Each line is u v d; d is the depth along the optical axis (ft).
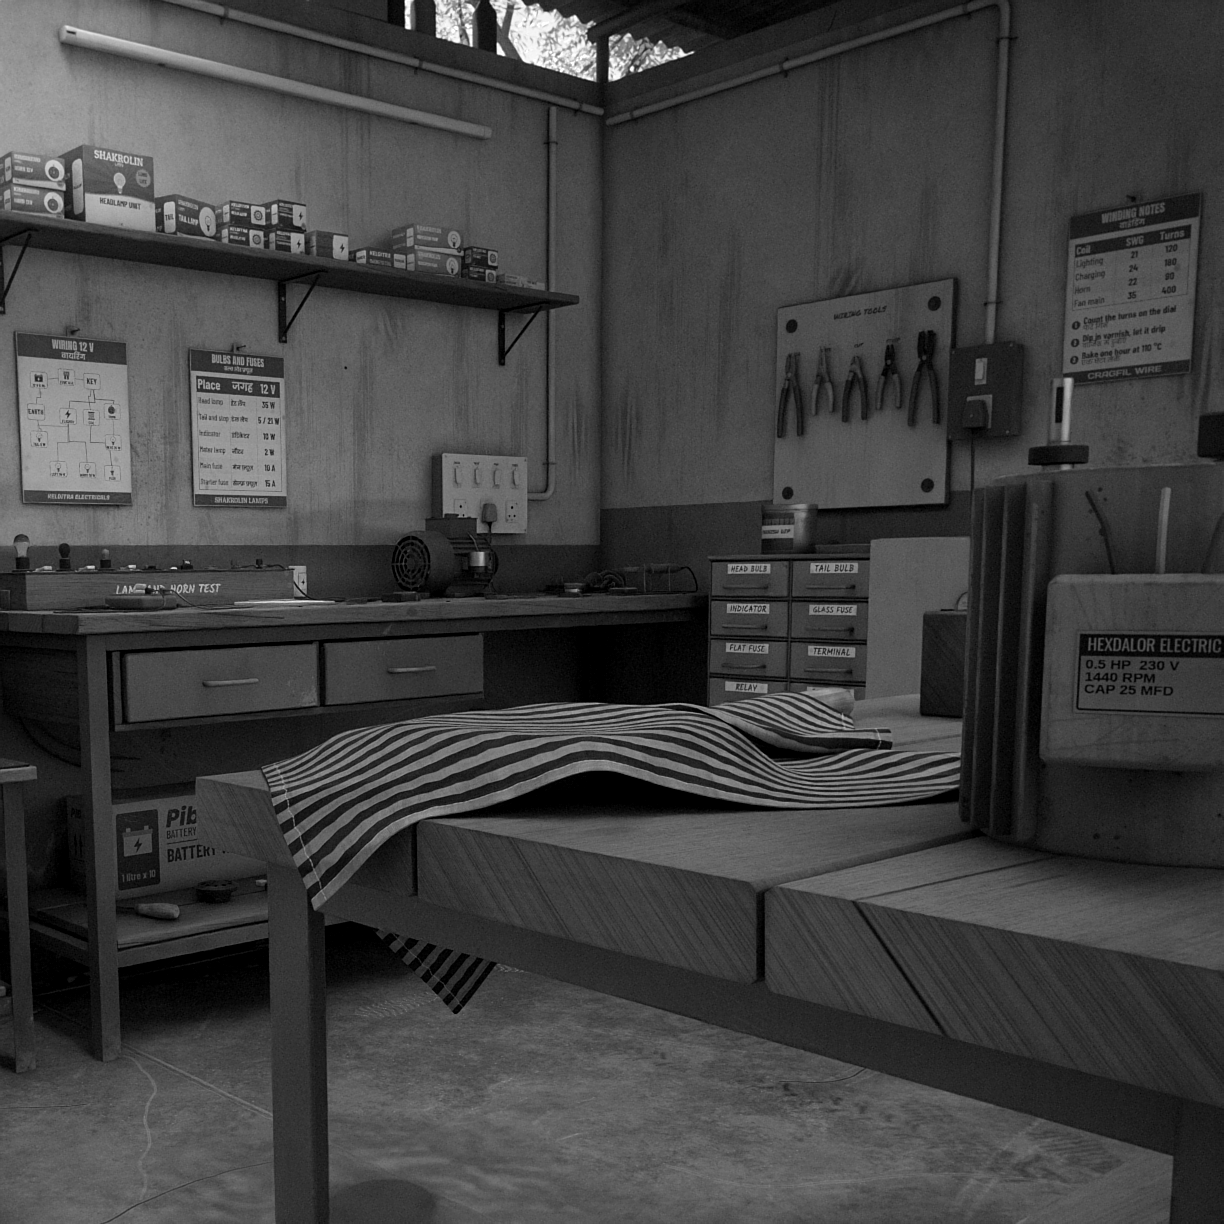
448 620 10.306
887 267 11.295
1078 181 10.132
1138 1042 1.433
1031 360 10.504
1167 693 1.721
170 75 10.558
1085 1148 7.403
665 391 13.060
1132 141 9.836
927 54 10.883
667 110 12.749
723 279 12.469
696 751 2.373
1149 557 1.796
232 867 10.572
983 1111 7.916
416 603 9.989
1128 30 9.788
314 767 2.611
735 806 2.325
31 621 8.862
